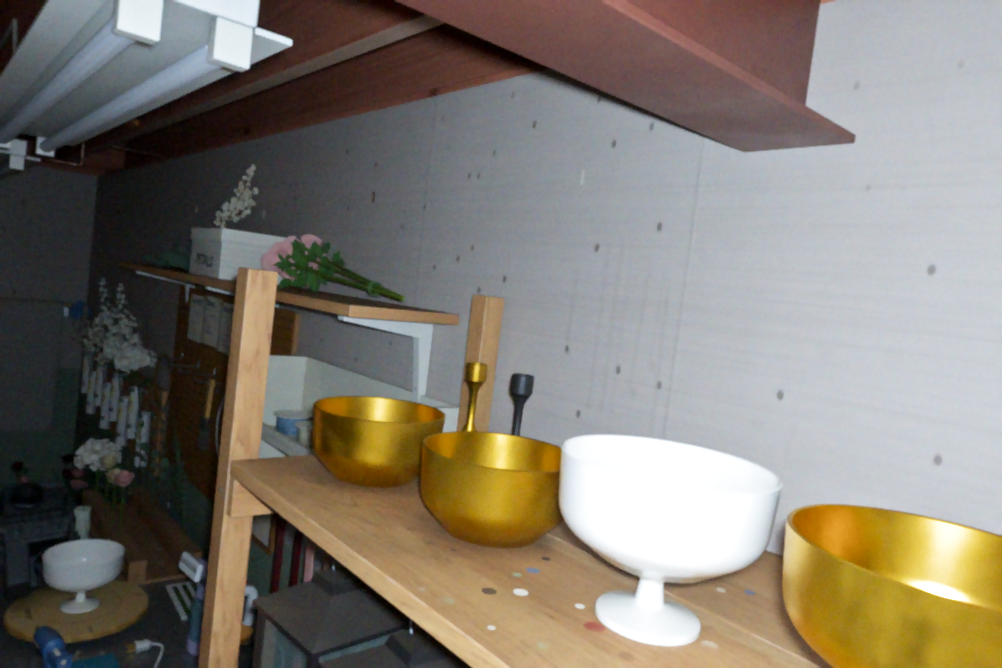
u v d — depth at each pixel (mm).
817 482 741
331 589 843
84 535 2061
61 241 3651
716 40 651
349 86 1918
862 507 476
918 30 691
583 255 1016
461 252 1240
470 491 641
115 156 3897
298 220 1768
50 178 3586
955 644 320
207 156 2345
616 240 970
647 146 938
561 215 1055
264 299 862
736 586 647
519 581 599
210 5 631
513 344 1121
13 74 952
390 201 1434
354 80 1898
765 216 803
